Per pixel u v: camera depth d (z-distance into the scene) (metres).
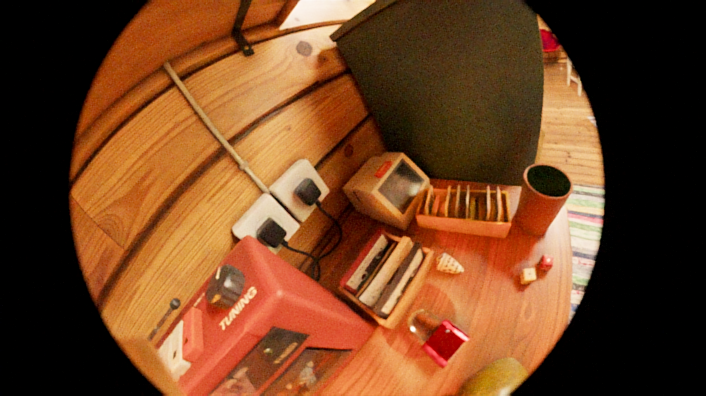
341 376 0.151
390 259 0.195
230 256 0.146
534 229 0.140
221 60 0.191
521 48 0.117
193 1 0.079
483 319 0.126
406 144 0.423
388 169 0.296
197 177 0.212
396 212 0.275
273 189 0.259
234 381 0.064
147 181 0.150
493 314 0.122
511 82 0.163
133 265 0.133
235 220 0.246
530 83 0.140
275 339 0.085
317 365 0.153
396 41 0.240
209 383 0.053
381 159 0.334
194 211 0.201
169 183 0.173
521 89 0.158
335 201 0.388
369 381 0.134
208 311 0.098
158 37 0.086
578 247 0.328
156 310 0.149
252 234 0.237
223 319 0.086
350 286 0.209
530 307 0.097
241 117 0.232
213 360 0.061
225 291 0.089
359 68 0.333
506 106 0.195
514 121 0.200
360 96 0.405
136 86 0.115
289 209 0.283
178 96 0.162
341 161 0.387
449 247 0.220
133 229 0.137
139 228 0.144
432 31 0.189
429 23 0.181
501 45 0.136
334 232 0.396
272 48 0.239
